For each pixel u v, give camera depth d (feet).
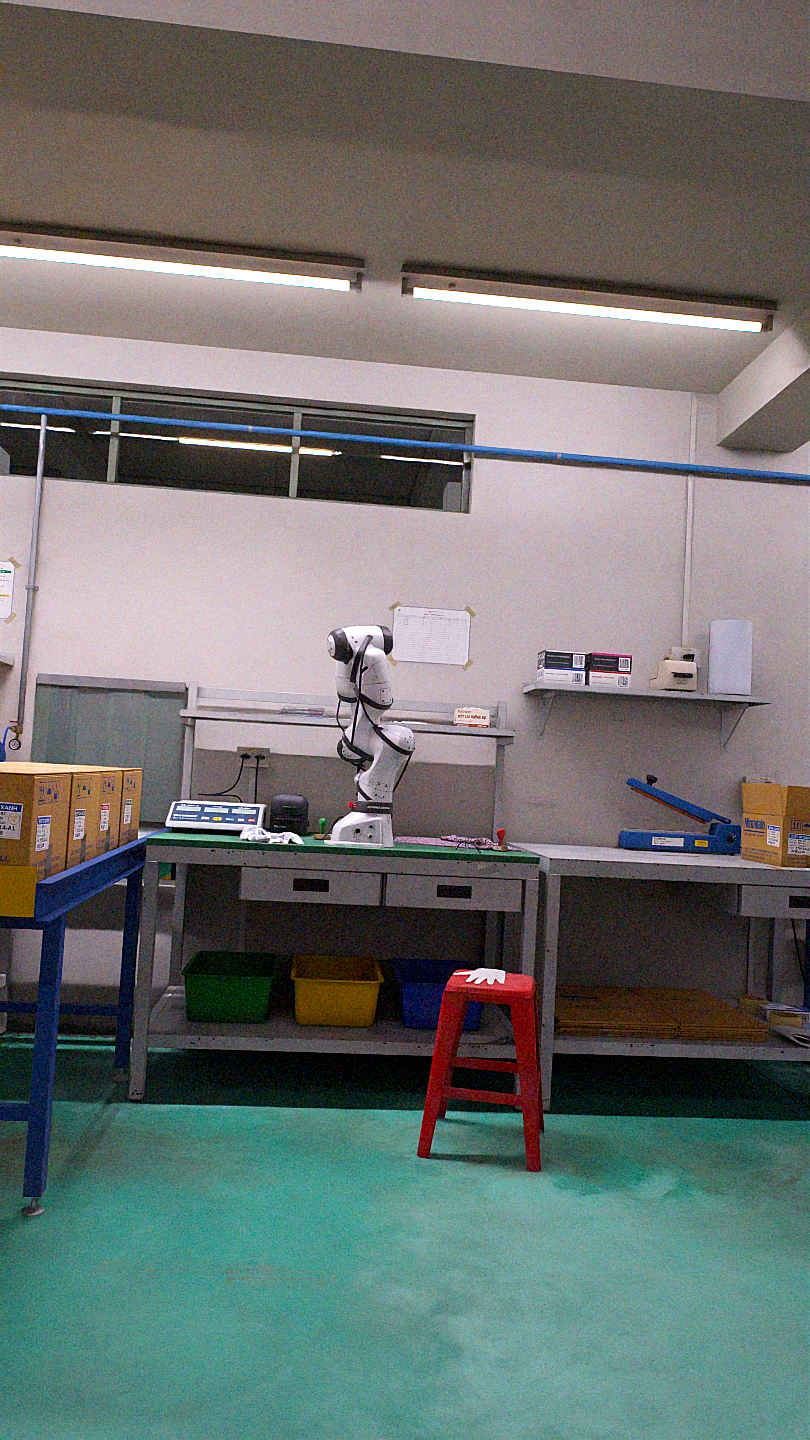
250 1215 7.077
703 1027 10.096
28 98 5.772
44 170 8.717
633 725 12.414
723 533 12.655
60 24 5.178
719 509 12.667
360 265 9.905
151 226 9.524
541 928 12.172
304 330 11.567
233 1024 9.897
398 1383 5.203
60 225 9.597
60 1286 5.976
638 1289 6.332
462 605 12.288
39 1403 4.878
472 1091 8.361
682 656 12.374
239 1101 9.508
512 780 12.233
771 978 12.202
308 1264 6.415
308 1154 8.276
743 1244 7.056
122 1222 6.857
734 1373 5.465
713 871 9.953
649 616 12.506
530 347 11.680
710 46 5.402
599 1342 5.697
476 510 12.366
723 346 11.374
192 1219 6.963
